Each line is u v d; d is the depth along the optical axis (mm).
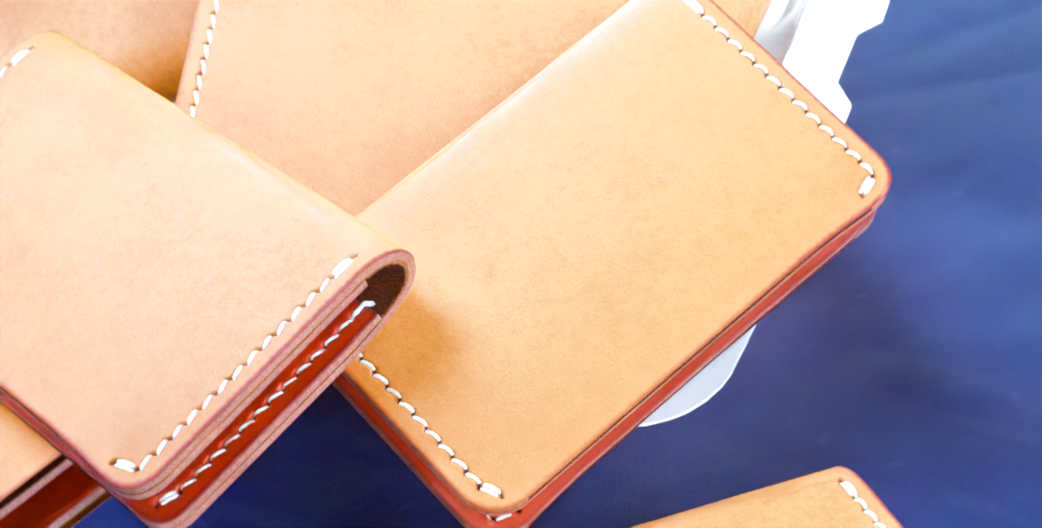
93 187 402
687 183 407
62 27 461
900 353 466
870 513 393
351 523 423
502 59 438
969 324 475
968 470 432
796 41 483
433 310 395
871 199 407
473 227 402
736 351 417
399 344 392
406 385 389
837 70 475
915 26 598
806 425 446
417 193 406
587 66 418
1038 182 525
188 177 397
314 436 447
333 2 443
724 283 399
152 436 361
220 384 364
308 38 439
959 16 602
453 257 400
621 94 415
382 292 386
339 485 433
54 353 378
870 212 409
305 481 435
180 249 386
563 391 389
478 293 397
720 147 411
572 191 406
